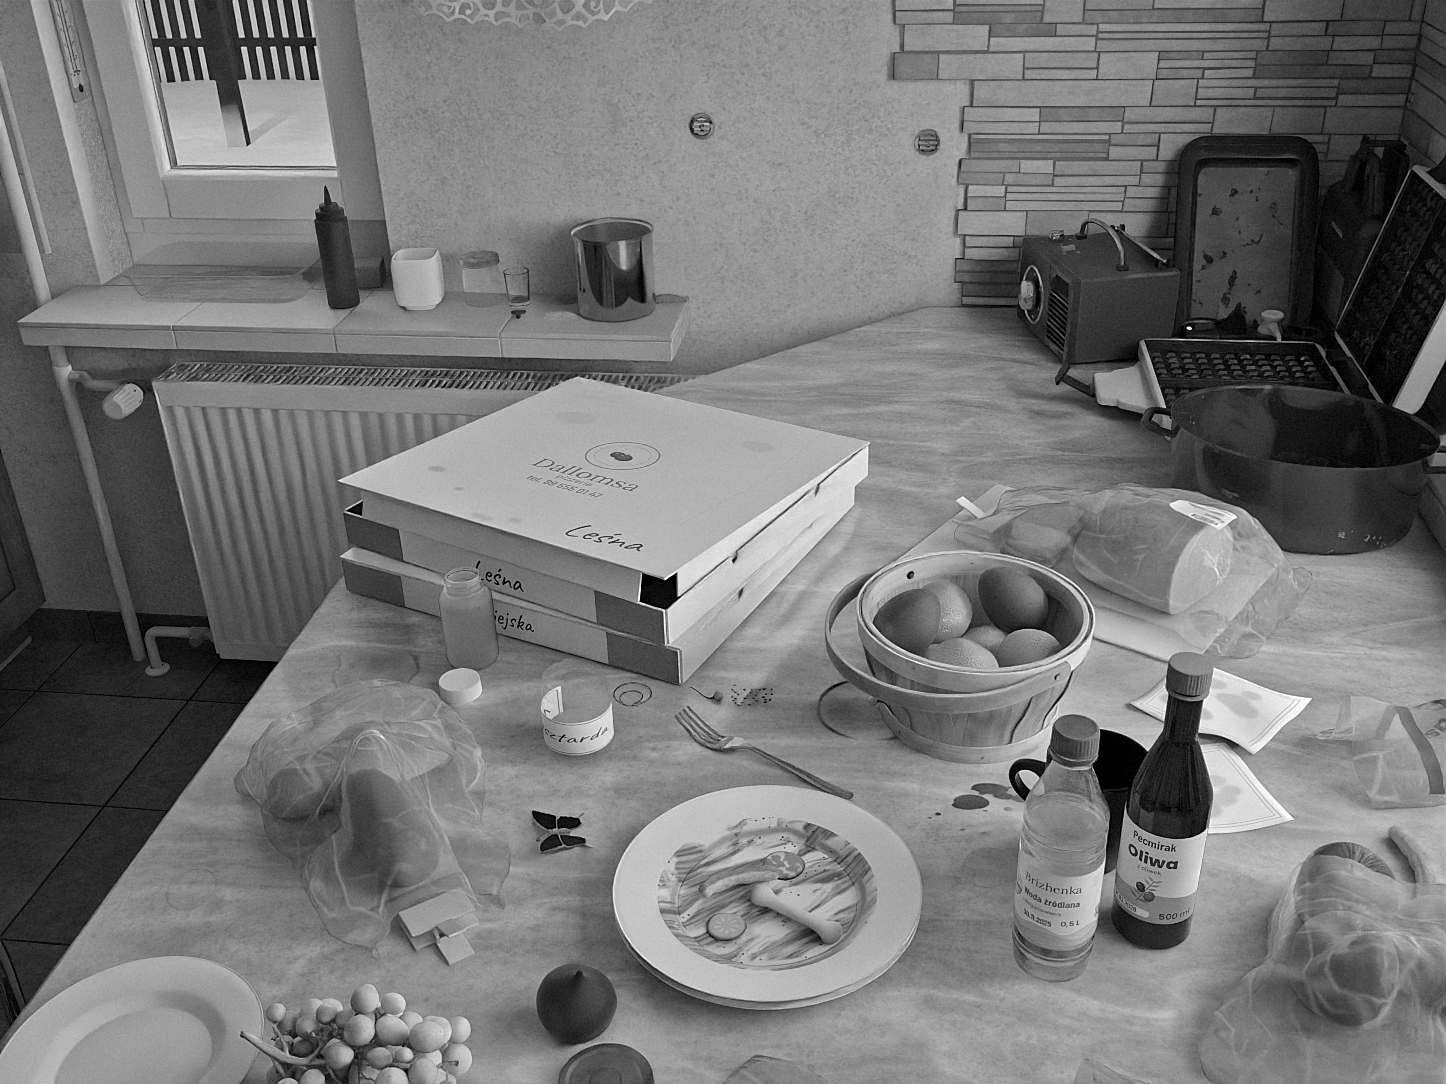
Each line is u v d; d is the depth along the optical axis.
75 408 2.721
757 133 2.344
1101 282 2.111
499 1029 1.070
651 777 1.329
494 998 1.097
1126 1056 1.031
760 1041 1.053
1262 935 1.131
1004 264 2.384
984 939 1.136
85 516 2.912
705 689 1.452
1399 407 1.820
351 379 2.563
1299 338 2.152
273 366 2.626
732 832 1.226
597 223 2.431
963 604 1.395
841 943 1.110
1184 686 1.017
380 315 2.455
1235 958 1.110
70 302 2.566
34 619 3.054
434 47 2.351
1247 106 2.211
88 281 2.651
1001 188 2.324
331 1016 0.980
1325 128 2.206
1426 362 1.787
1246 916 1.150
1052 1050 1.037
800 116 2.321
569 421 1.790
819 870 1.190
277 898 1.202
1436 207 1.874
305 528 2.685
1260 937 1.129
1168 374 2.051
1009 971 1.106
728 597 1.518
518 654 1.520
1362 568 1.624
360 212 2.608
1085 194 2.308
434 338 2.387
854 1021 1.067
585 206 2.446
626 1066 1.023
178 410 2.598
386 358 2.641
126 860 2.447
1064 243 2.258
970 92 2.266
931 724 1.325
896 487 1.838
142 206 2.663
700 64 2.304
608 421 1.791
